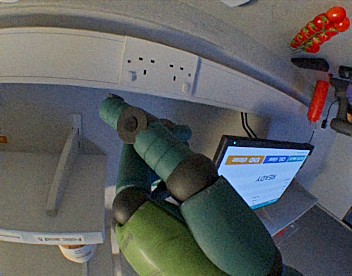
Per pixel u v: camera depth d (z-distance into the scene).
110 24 0.238
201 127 0.416
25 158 0.228
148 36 0.275
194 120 0.398
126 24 0.249
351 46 0.167
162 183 0.128
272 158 0.353
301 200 0.726
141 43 0.232
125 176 0.062
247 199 0.415
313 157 0.954
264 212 0.570
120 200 0.053
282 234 0.769
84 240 0.142
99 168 0.272
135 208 0.052
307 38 0.195
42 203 0.158
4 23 0.143
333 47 0.209
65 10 0.192
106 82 0.243
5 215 0.114
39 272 0.208
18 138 0.239
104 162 0.295
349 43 0.164
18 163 0.207
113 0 0.205
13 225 0.110
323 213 1.725
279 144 0.335
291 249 1.145
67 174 0.212
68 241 0.134
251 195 0.413
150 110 0.341
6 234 0.097
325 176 1.179
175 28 0.274
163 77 0.271
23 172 0.193
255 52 0.364
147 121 0.060
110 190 0.380
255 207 0.475
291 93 0.530
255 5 0.200
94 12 0.216
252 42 0.348
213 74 0.318
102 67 0.231
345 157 1.006
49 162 0.243
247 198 0.412
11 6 0.129
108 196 0.385
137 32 0.264
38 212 0.143
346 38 0.157
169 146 0.057
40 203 0.156
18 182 0.170
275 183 0.437
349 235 1.229
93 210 0.178
